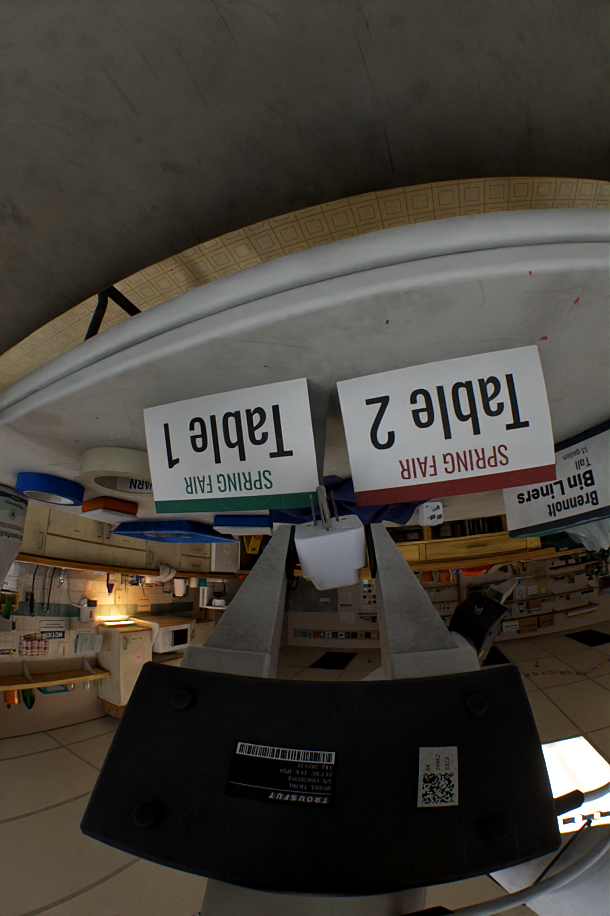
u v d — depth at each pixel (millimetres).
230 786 55
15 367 1339
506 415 160
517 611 4664
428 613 116
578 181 497
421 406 179
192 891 584
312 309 143
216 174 163
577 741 1244
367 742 63
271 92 115
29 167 132
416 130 129
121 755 60
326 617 6096
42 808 850
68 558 1854
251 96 117
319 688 79
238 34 83
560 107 86
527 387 154
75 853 626
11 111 92
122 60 87
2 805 727
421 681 76
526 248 107
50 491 398
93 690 2249
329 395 213
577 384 179
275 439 202
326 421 246
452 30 68
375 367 182
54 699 1881
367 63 96
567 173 124
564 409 214
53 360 221
